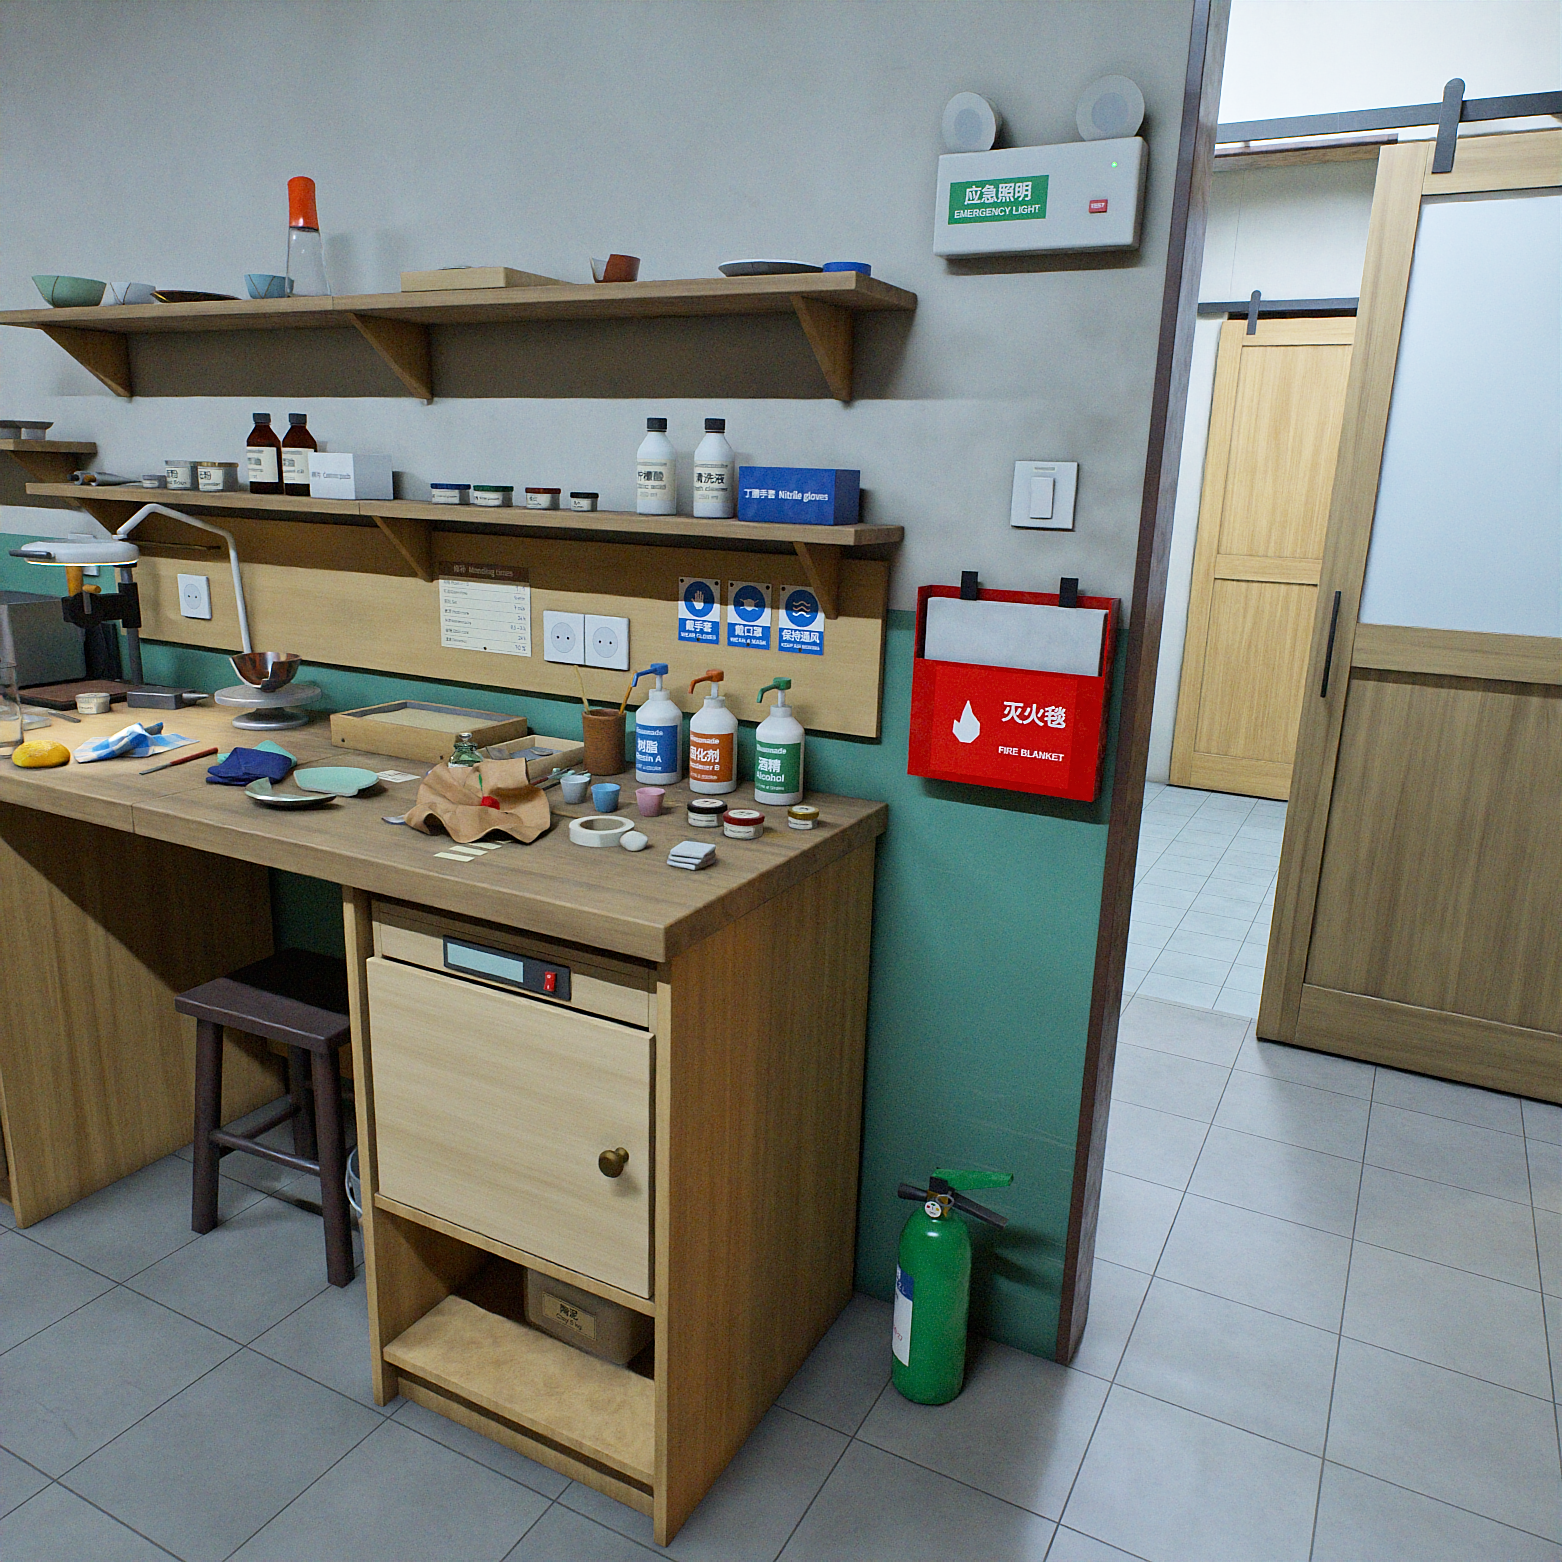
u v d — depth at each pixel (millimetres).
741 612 1889
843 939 1806
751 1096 1608
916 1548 1591
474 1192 1613
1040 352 1621
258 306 1980
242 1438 1734
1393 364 2634
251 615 2405
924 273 1671
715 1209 1562
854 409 1758
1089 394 1604
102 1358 1878
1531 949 2754
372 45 2014
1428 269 2581
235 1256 2125
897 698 1821
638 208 1851
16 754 1892
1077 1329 1958
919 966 1898
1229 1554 1598
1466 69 2534
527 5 1867
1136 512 1607
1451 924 2820
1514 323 2531
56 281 2264
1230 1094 2800
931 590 1756
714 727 1843
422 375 2078
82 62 2330
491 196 1968
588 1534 1596
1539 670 2626
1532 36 2474
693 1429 1599
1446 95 2491
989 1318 1973
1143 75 1497
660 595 1954
